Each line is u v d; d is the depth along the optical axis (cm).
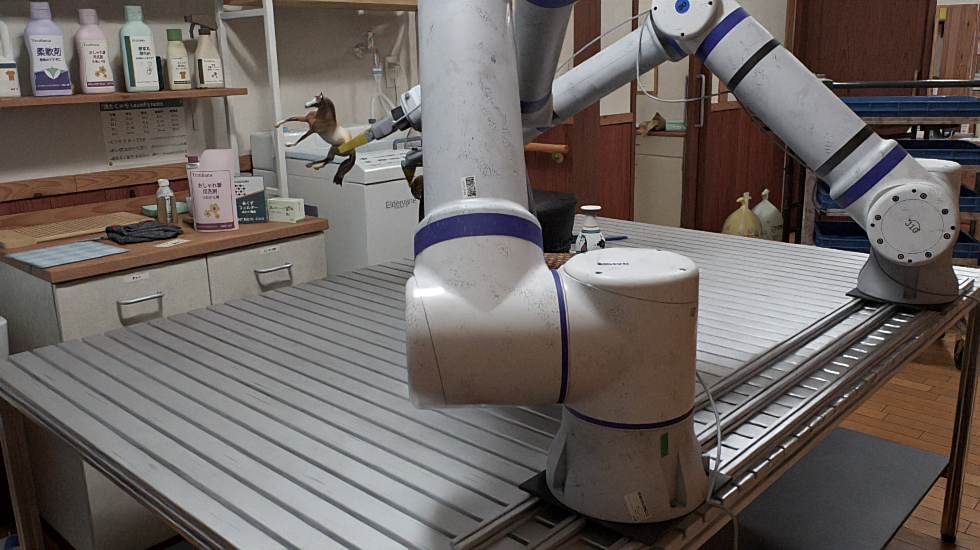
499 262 91.9
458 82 101.4
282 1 249.2
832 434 234.1
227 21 267.0
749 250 231.1
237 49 271.0
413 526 98.2
